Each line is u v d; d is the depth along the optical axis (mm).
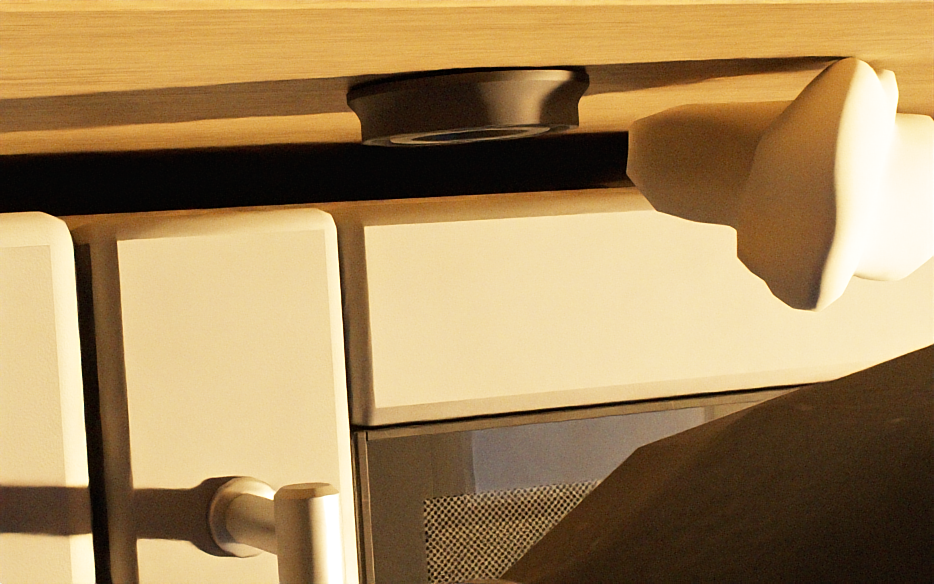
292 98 263
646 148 284
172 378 314
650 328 347
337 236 329
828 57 254
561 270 341
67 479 308
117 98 247
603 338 344
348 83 247
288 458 321
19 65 203
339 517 287
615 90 285
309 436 323
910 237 274
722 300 353
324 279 324
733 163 271
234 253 318
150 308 313
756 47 235
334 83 245
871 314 365
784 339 358
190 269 315
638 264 347
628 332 346
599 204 344
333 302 325
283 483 321
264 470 320
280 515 285
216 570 317
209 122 295
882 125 252
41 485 306
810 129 245
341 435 325
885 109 255
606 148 445
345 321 329
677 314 350
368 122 249
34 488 305
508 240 337
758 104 281
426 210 332
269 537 294
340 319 326
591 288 343
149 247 313
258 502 306
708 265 352
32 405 305
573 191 377
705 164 274
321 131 330
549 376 340
